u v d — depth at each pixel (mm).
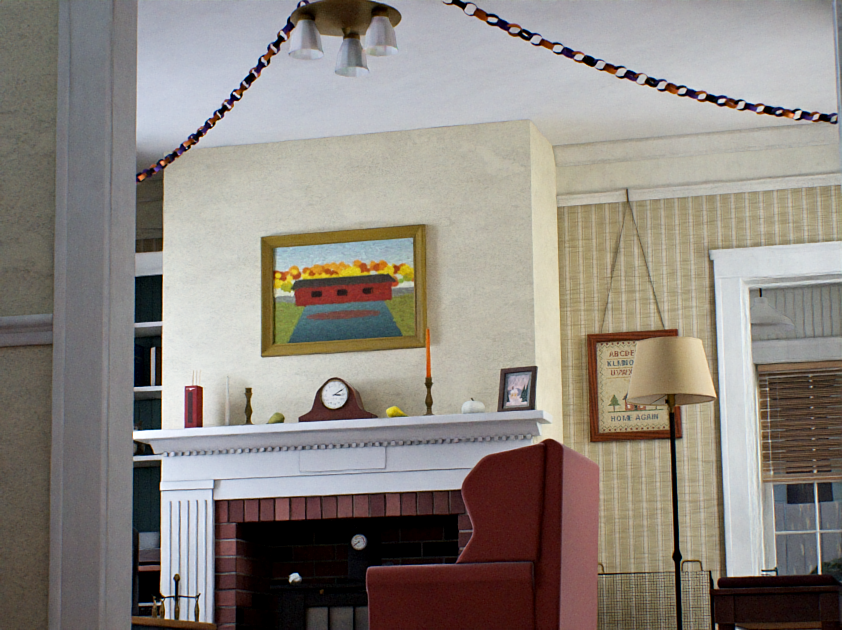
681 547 9375
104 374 4293
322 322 9429
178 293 9653
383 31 7153
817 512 13114
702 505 9381
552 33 8145
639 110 9228
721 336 9464
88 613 4209
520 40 8225
